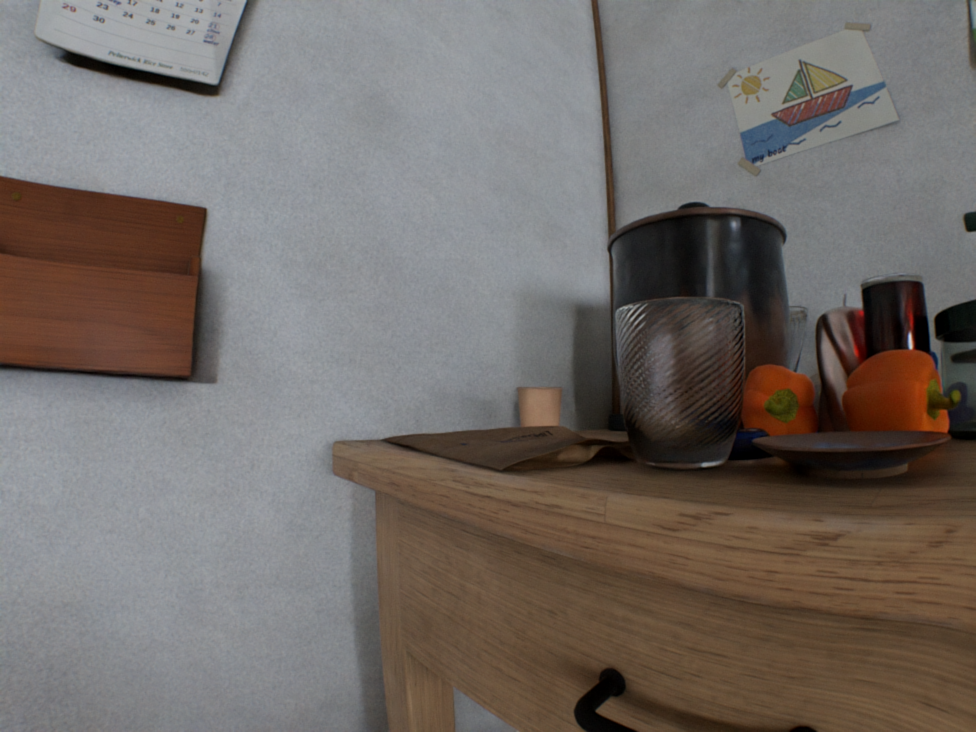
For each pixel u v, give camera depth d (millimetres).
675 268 509
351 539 615
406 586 402
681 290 503
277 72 571
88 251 409
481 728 722
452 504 304
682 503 186
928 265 548
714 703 181
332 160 629
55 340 351
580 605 251
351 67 649
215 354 518
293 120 590
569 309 932
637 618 222
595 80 1061
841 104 644
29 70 363
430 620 369
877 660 128
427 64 743
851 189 648
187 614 456
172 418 479
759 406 390
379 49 681
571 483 240
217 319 522
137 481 442
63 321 358
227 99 526
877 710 123
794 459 219
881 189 605
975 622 91
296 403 582
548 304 895
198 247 501
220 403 519
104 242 422
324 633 572
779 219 752
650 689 209
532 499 248
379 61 681
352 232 647
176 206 482
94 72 404
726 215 492
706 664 189
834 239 675
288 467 569
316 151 613
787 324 512
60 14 362
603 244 1020
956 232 506
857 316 402
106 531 408
